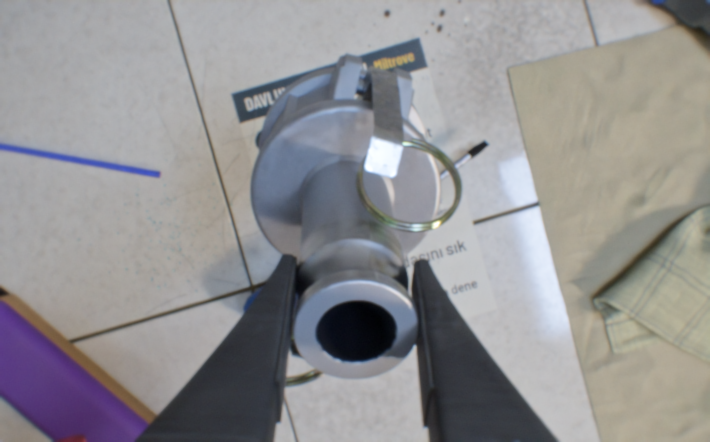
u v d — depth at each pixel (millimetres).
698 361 450
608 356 451
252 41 451
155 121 453
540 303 452
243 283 454
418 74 450
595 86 447
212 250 454
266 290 179
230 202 453
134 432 415
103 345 456
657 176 448
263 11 450
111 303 455
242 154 452
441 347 163
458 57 449
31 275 455
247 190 453
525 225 451
